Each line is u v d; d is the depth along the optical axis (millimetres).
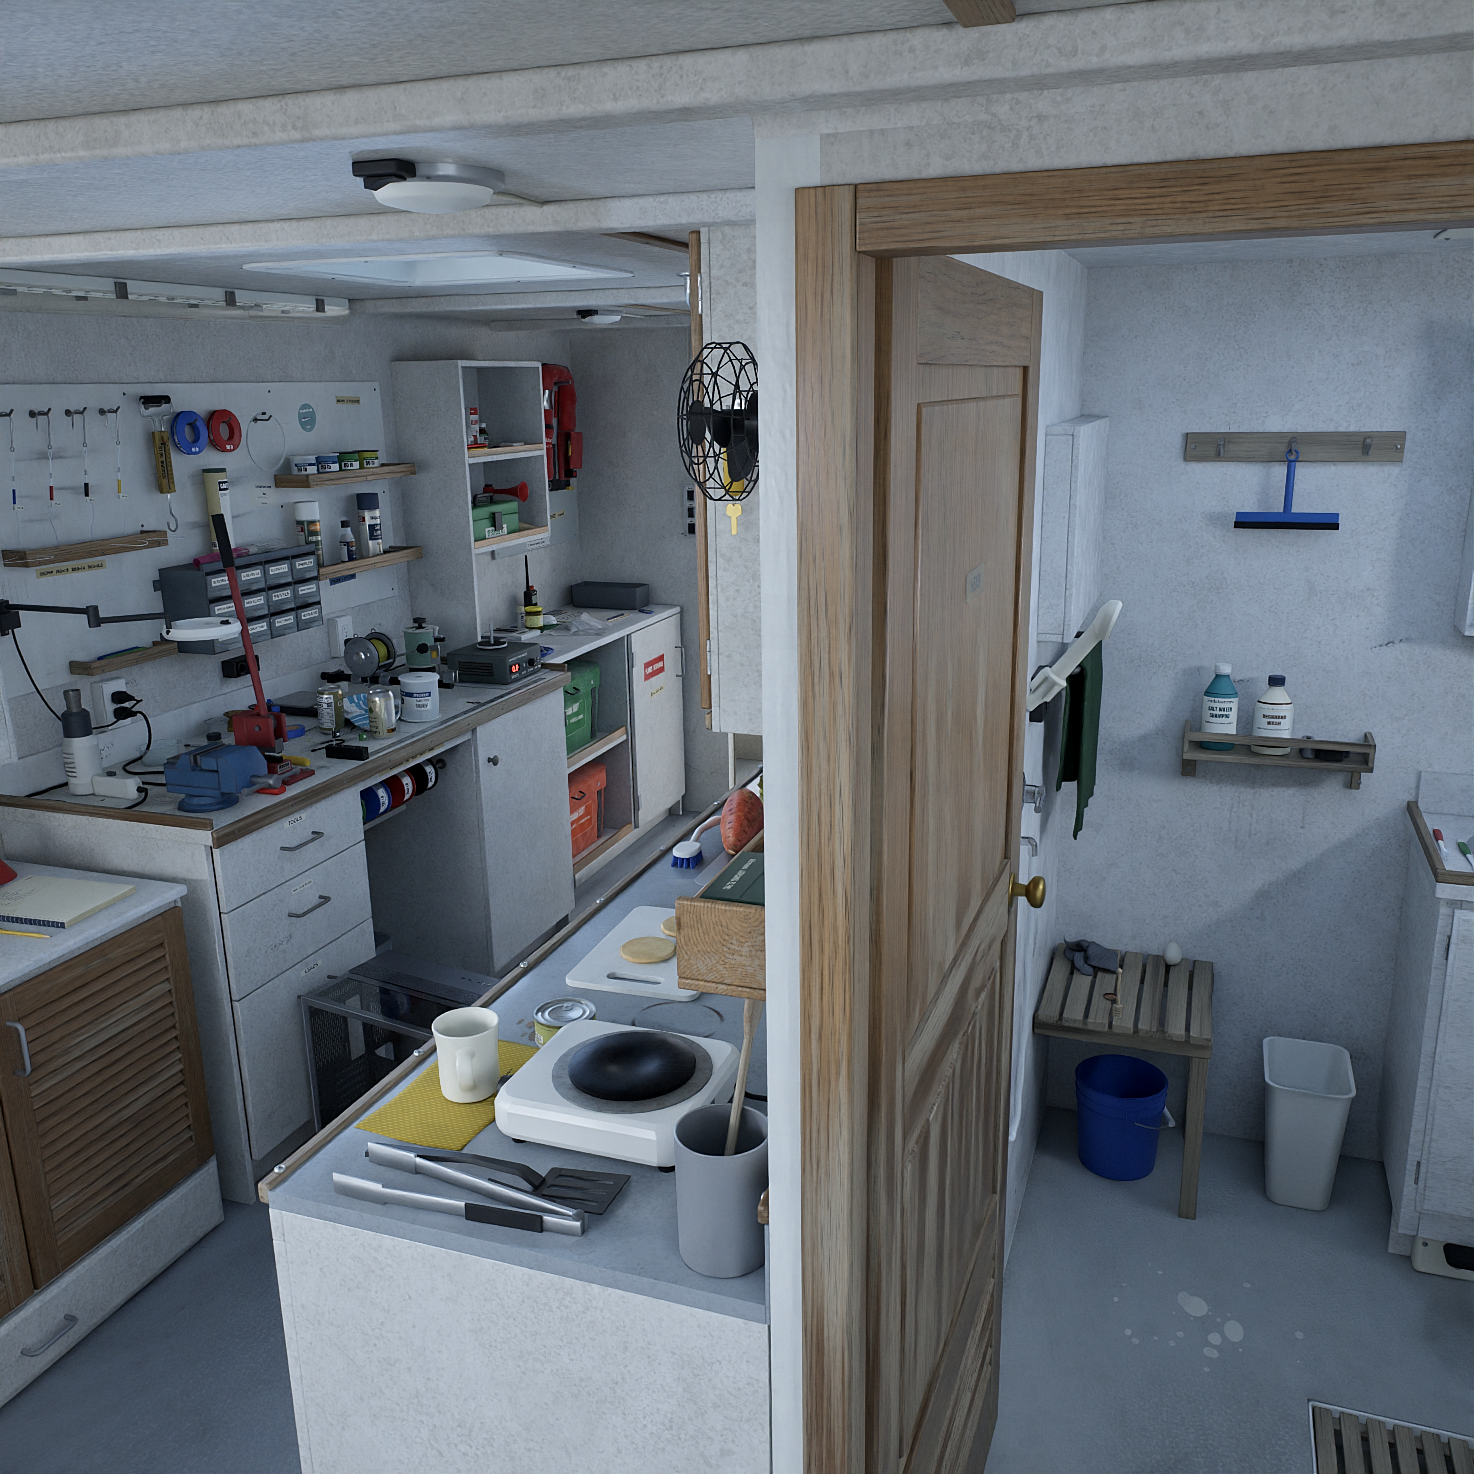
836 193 971
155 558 3269
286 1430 2311
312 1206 1450
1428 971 2512
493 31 833
